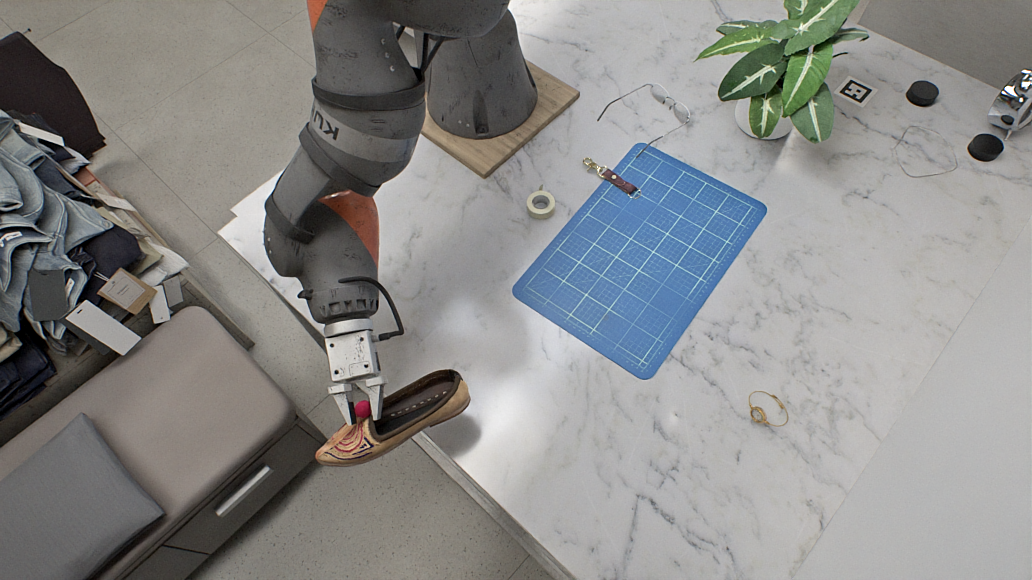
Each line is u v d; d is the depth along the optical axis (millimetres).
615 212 1193
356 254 855
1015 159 1213
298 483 1841
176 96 2639
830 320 1069
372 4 650
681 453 972
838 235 1149
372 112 714
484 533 1751
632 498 944
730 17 1443
